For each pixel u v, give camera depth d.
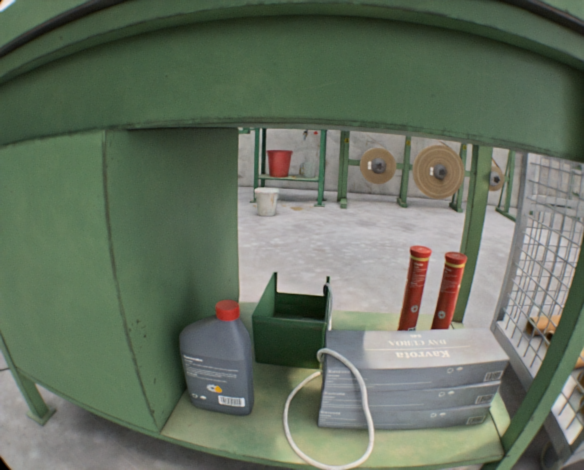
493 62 0.306
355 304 1.385
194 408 0.551
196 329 0.506
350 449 0.477
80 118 0.381
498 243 2.259
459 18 0.259
